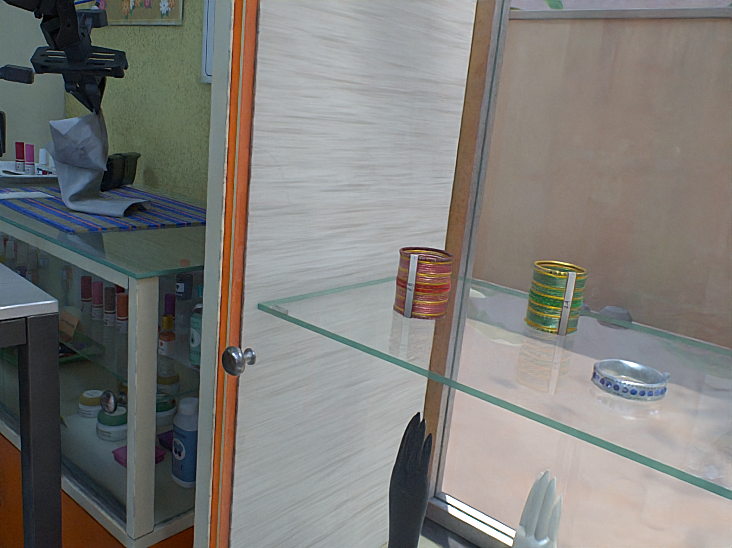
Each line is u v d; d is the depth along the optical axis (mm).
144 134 1638
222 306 771
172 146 1567
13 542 1312
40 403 845
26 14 1755
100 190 1464
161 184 1617
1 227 1154
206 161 1489
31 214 1165
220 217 742
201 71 1451
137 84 1630
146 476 971
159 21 1529
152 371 935
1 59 1735
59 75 1854
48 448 867
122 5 1620
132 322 904
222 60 706
